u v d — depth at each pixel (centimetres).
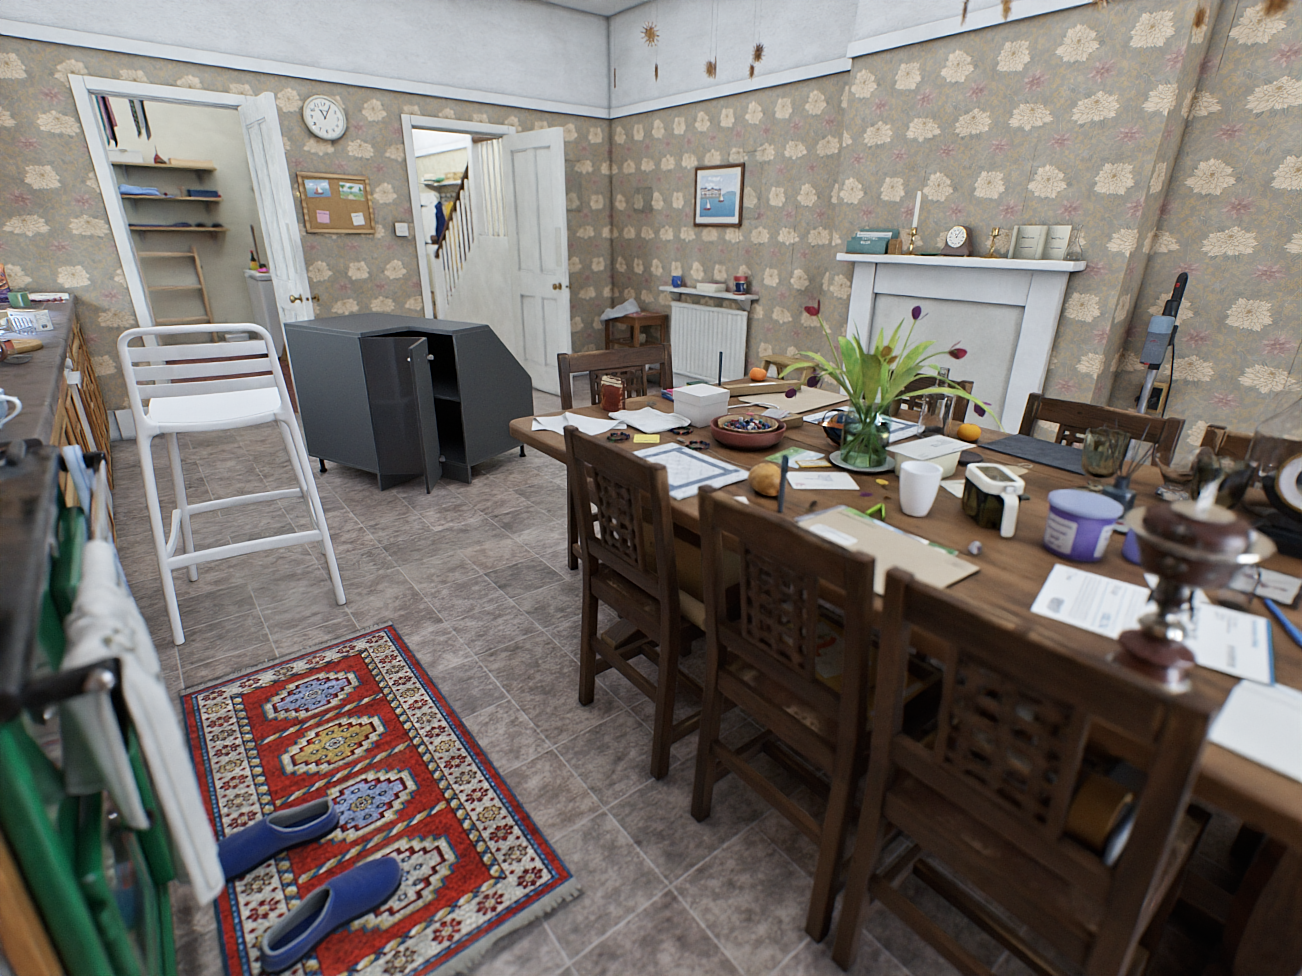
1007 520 134.7
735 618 171.2
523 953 130.0
